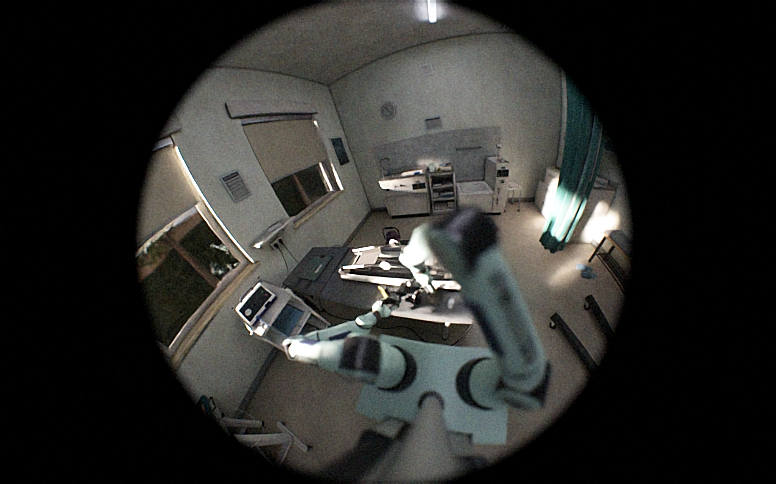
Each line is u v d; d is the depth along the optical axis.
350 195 2.888
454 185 2.301
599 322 0.474
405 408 0.318
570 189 0.731
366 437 0.177
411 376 0.380
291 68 1.113
